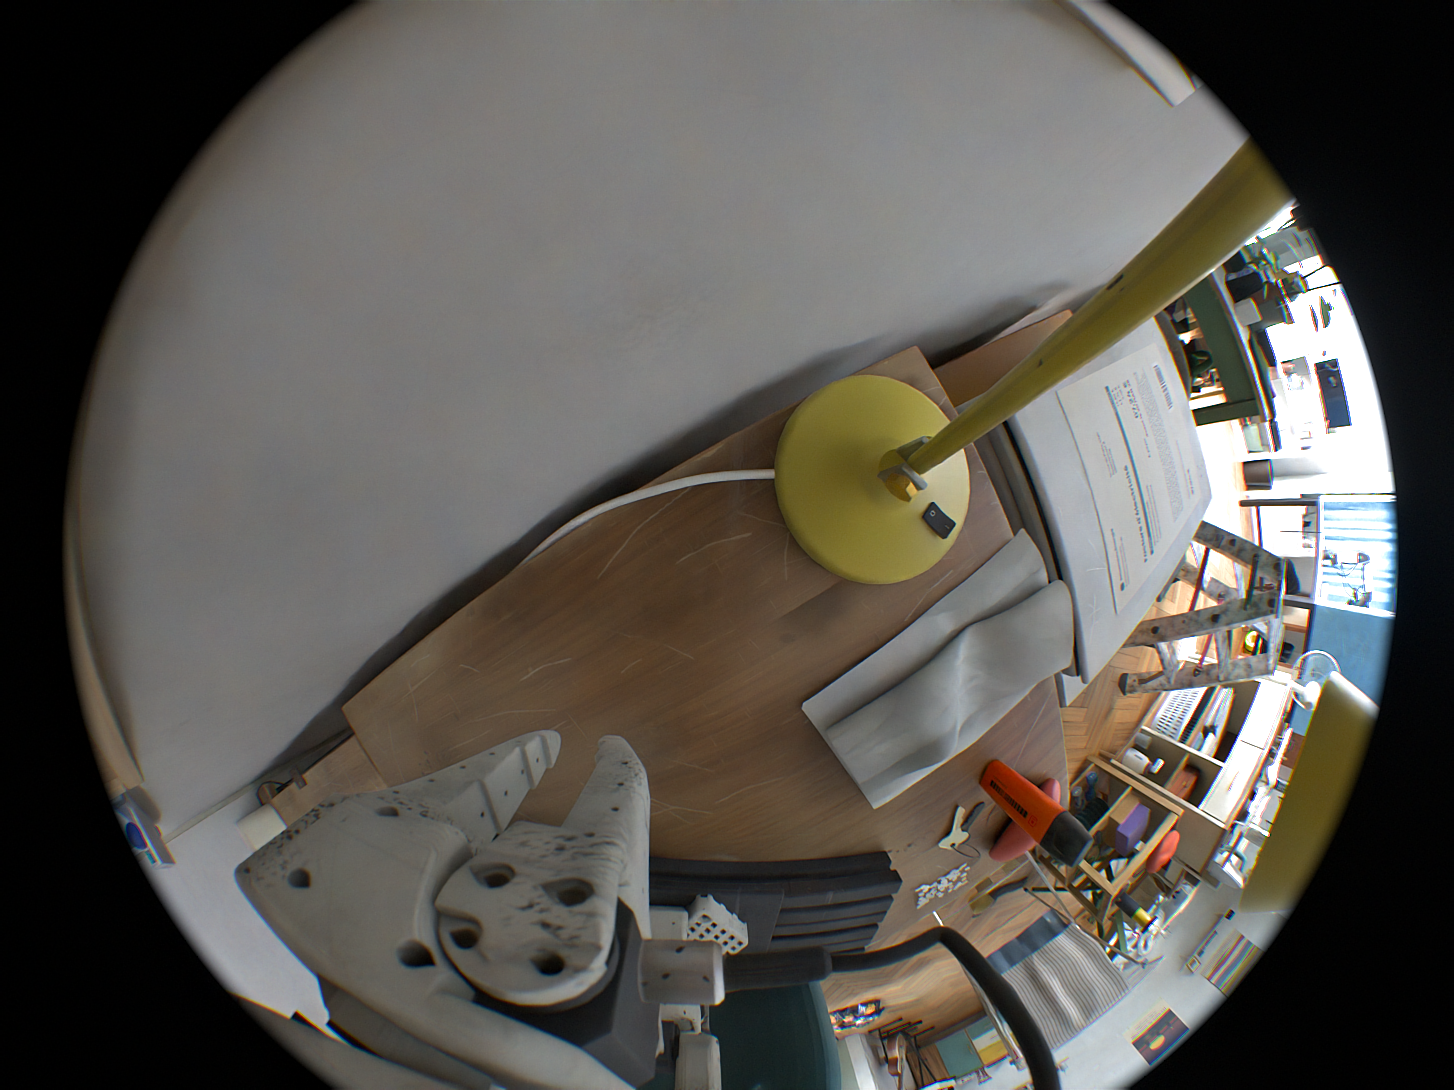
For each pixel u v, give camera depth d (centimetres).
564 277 6.5
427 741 22.0
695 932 17.0
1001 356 36.6
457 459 10.5
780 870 22.2
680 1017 8.1
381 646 23.0
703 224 6.9
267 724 13.9
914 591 22.9
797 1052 15.0
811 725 23.0
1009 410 9.0
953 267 15.4
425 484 10.3
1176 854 46.2
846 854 23.8
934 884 24.4
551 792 22.6
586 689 22.3
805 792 23.3
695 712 22.7
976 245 13.1
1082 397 22.2
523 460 13.9
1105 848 76.0
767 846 23.4
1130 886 51.5
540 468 15.7
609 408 14.4
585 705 22.4
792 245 9.3
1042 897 113.8
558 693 22.3
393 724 21.8
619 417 15.8
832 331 18.7
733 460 22.1
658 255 7.4
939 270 15.3
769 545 22.4
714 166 5.2
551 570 21.9
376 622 17.8
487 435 10.5
